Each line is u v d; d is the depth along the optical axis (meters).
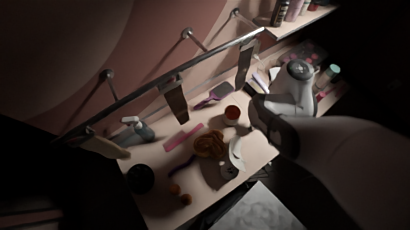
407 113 1.481
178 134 0.803
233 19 0.605
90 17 0.329
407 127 1.534
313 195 1.376
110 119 0.638
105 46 0.404
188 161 0.728
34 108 0.398
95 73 0.446
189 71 0.711
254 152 0.750
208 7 0.498
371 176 0.127
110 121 0.647
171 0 0.412
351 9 1.483
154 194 0.683
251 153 0.748
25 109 0.383
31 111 0.398
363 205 0.127
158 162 0.746
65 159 1.608
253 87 0.881
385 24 1.146
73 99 0.461
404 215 0.097
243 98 0.875
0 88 0.311
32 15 0.262
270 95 0.412
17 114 0.378
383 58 1.455
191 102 0.876
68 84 0.415
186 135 0.794
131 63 0.500
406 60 1.295
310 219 1.289
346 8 1.518
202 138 0.750
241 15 0.560
